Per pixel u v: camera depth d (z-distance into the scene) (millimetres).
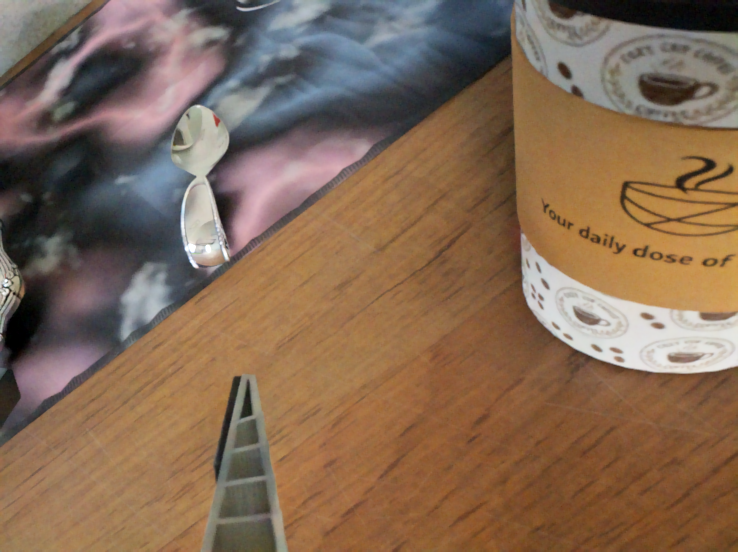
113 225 314
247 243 270
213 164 294
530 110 141
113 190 328
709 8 92
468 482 188
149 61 373
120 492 238
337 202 261
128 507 234
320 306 240
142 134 341
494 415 194
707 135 111
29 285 320
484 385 199
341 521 198
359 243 246
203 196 263
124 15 412
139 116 349
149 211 307
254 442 142
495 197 230
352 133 275
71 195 342
